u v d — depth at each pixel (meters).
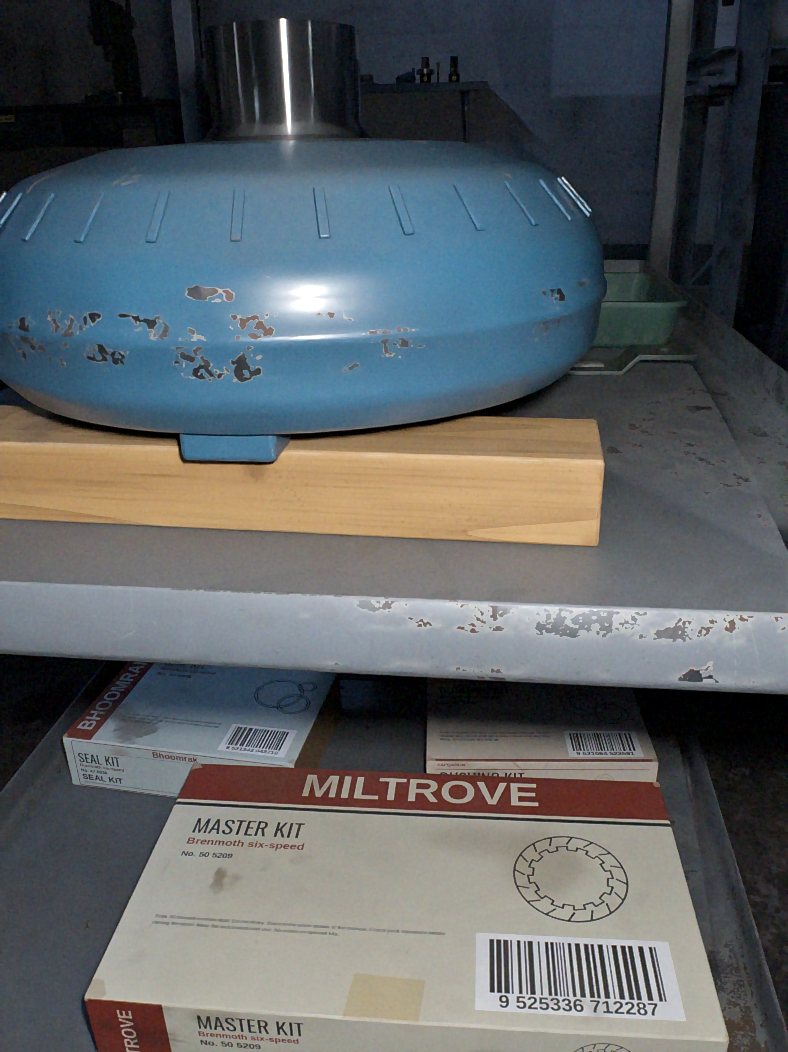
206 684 0.767
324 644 0.269
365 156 0.328
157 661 0.281
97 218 0.311
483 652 0.263
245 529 0.374
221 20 3.416
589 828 0.566
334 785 0.610
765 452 0.461
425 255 0.307
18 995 0.534
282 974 0.467
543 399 0.568
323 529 0.368
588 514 0.347
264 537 0.368
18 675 1.188
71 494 0.381
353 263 0.298
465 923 0.497
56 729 0.755
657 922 0.494
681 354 0.615
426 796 0.598
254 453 0.340
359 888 0.523
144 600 0.270
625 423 0.514
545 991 0.454
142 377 0.312
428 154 0.343
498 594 0.317
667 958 0.471
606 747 0.675
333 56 0.378
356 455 0.352
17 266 0.324
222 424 0.323
